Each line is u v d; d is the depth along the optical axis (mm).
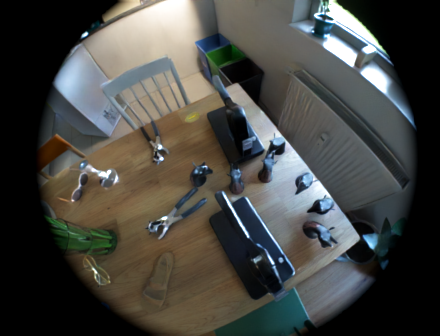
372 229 911
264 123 718
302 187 511
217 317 439
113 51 1409
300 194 574
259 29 1126
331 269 1038
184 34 1609
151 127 774
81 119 1468
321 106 824
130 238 564
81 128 1660
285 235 523
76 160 1669
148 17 1324
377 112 667
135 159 706
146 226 578
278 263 461
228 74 1492
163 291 472
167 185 639
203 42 1690
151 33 1454
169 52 1692
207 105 797
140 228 577
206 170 568
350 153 791
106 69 1504
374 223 960
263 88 1513
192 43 1727
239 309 444
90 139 1775
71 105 1262
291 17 824
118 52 1440
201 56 1718
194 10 1455
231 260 479
